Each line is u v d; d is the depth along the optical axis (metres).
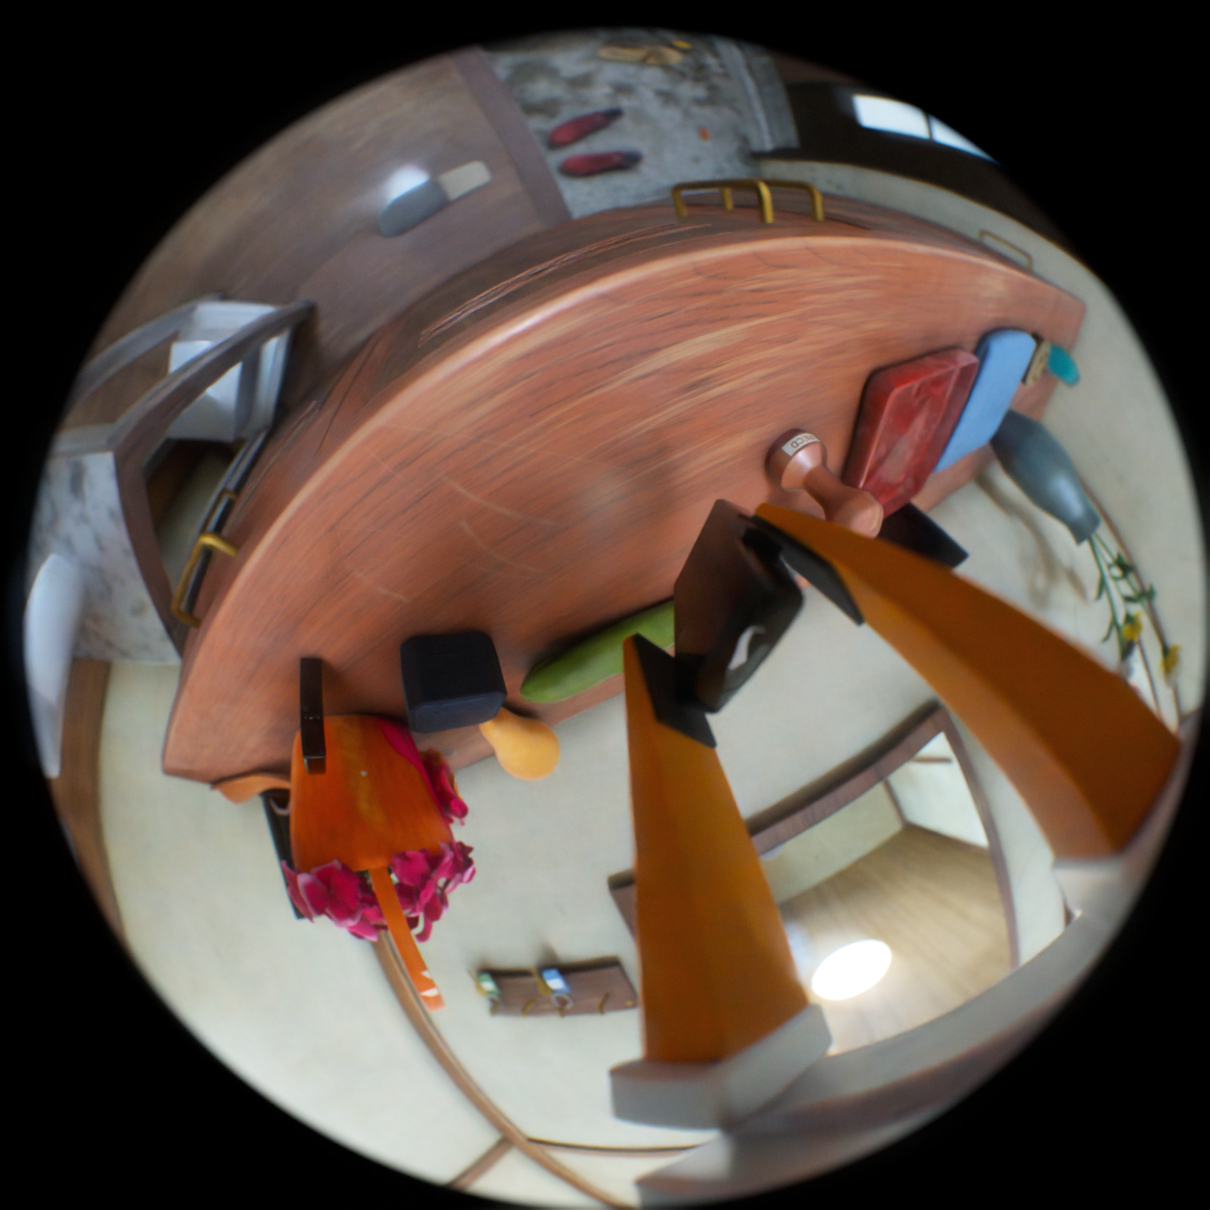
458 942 0.350
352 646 0.151
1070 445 0.240
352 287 0.381
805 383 0.126
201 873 0.158
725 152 0.347
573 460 0.124
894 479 0.237
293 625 0.119
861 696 0.340
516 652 0.231
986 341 0.102
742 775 0.353
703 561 0.095
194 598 0.245
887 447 0.189
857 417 0.158
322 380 0.386
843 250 0.065
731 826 0.059
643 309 0.081
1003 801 0.218
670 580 0.236
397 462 0.092
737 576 0.066
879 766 0.292
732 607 0.064
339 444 0.080
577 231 0.233
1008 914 0.132
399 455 0.091
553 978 0.281
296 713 0.171
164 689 0.234
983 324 0.094
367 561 0.117
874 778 0.289
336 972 0.253
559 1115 0.156
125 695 0.145
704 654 0.070
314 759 0.117
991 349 0.102
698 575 0.095
